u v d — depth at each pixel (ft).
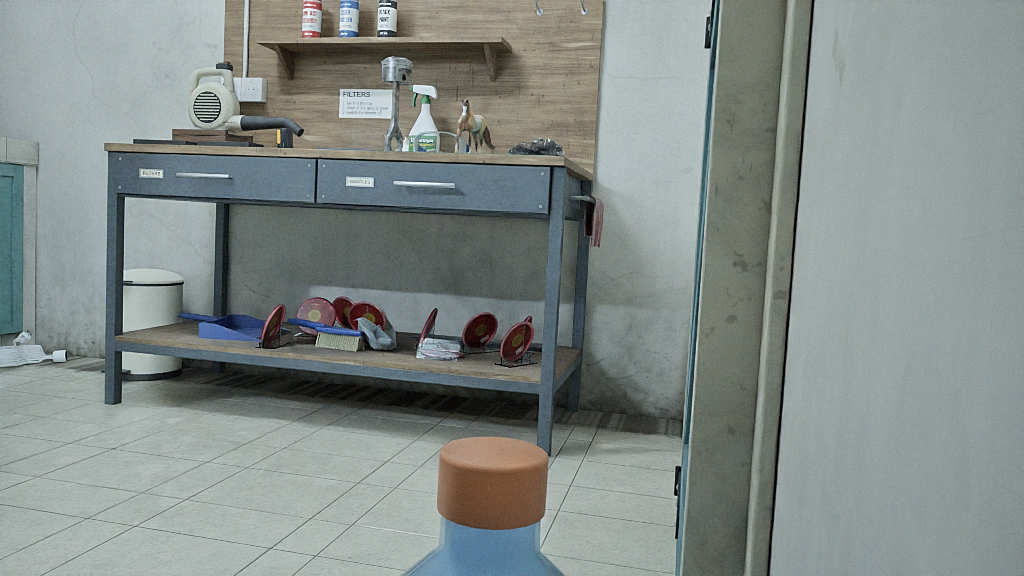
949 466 0.693
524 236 9.012
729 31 1.967
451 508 1.408
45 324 10.687
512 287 9.082
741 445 2.020
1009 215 0.600
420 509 5.612
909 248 0.867
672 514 5.772
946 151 0.762
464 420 8.208
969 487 0.643
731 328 2.009
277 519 5.292
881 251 0.993
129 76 10.140
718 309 2.014
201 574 4.437
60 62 10.380
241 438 7.138
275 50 9.191
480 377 7.123
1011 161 0.603
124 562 4.537
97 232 10.398
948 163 0.753
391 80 7.638
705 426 2.039
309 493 5.818
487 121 8.973
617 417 8.690
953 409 0.693
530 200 6.861
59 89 10.408
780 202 1.817
